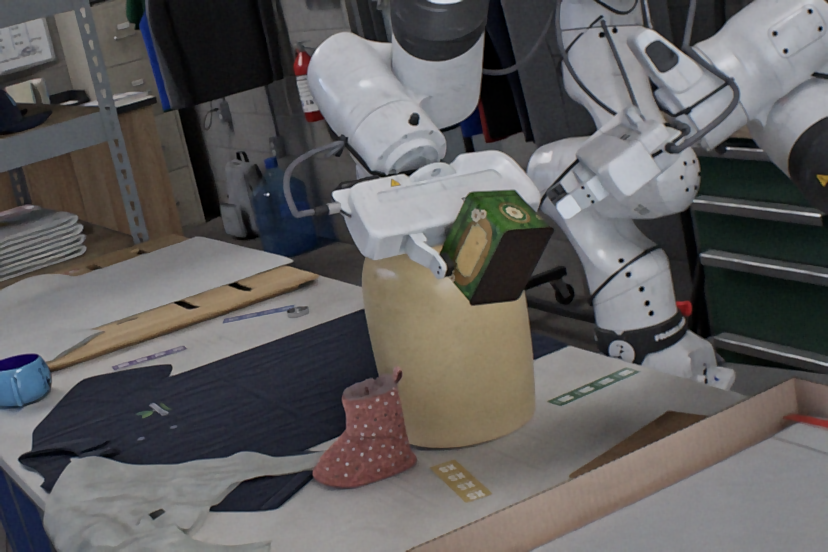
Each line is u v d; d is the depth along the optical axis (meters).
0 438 2.205
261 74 6.840
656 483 1.428
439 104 1.528
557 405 1.758
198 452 1.916
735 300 3.230
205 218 8.440
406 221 1.392
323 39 6.535
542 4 3.977
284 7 6.819
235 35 6.793
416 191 1.430
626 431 1.622
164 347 2.487
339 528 1.574
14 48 8.497
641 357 1.876
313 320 2.419
